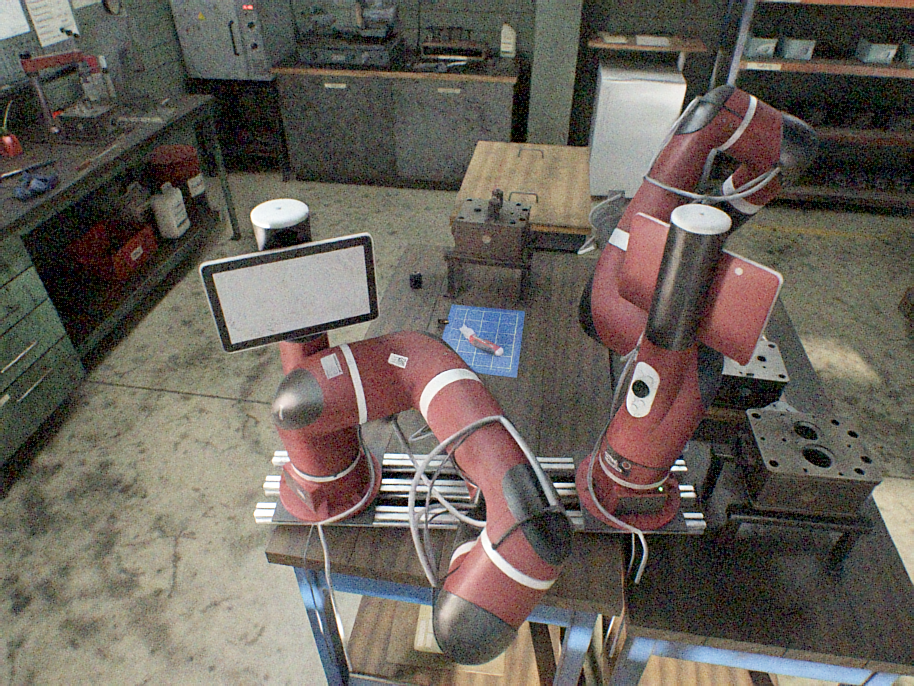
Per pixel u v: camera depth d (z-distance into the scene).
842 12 3.936
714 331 0.937
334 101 4.233
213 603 1.979
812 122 4.018
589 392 1.518
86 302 3.011
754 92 4.320
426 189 4.577
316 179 4.676
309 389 0.940
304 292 0.939
